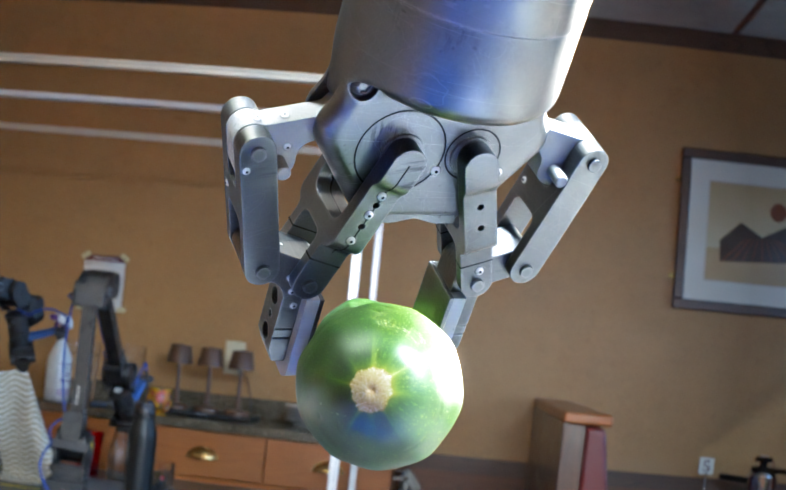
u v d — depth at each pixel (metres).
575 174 0.454
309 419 0.390
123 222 4.841
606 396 4.484
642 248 4.500
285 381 4.691
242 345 4.723
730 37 4.490
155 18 4.882
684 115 4.507
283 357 0.482
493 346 4.570
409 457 0.382
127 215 4.841
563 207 0.462
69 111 4.912
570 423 3.352
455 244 0.467
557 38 0.388
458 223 0.463
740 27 4.405
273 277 0.451
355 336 0.380
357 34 0.405
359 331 0.381
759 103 4.459
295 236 0.467
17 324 3.635
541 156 0.455
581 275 4.533
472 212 0.447
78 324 4.842
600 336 4.504
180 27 4.862
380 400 0.369
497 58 0.385
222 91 4.814
